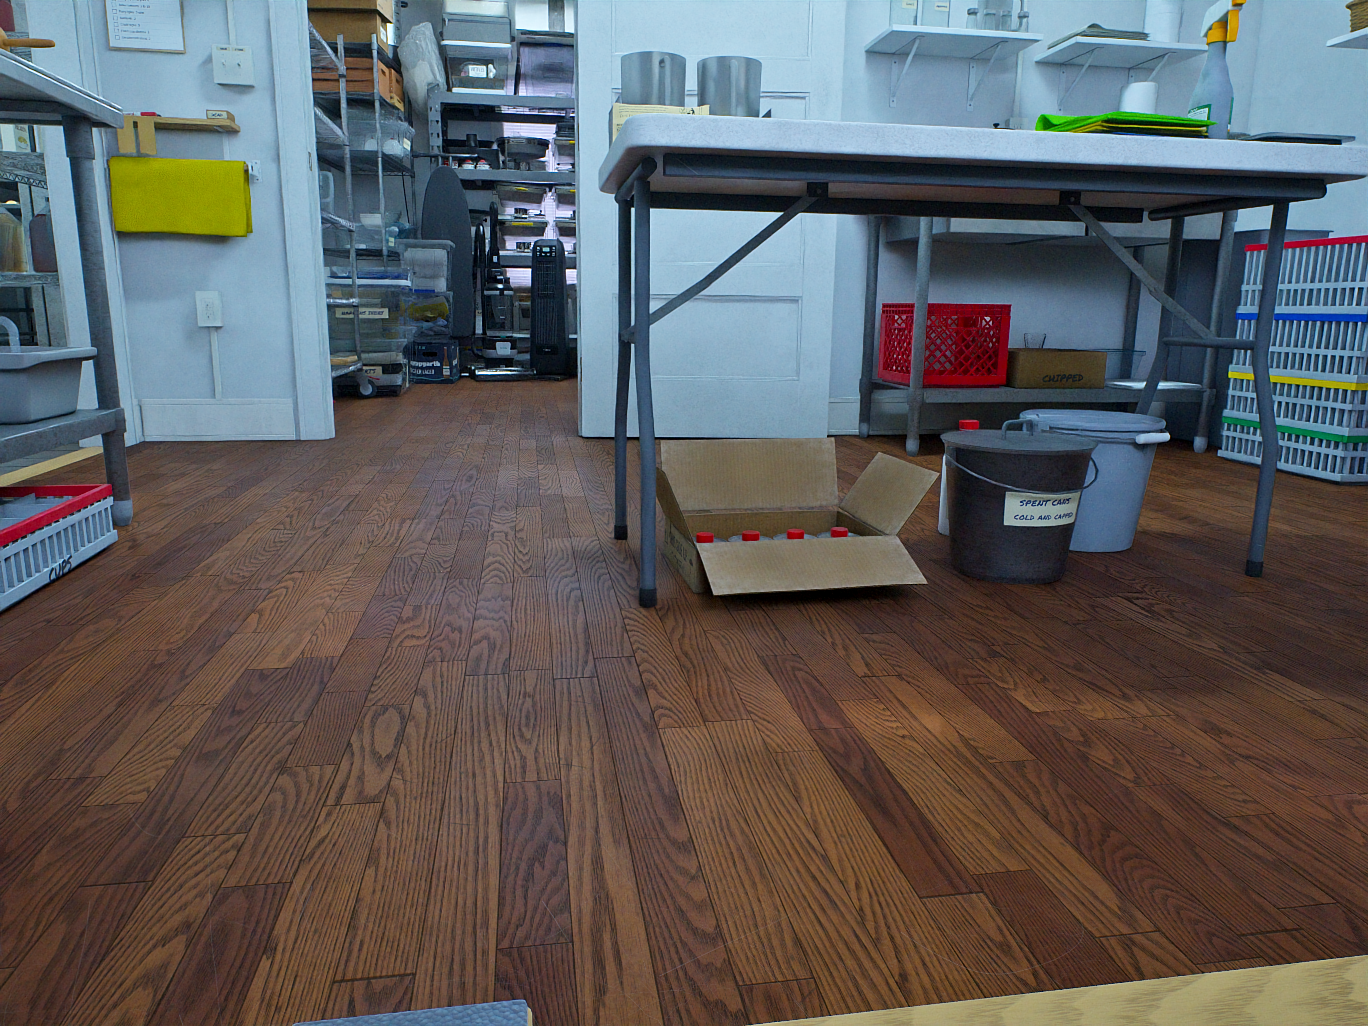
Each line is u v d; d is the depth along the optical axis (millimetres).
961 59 3480
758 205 1894
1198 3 3582
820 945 725
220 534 1981
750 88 1782
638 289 1524
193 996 663
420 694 1182
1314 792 969
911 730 1099
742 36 3221
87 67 2921
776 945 725
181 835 863
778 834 878
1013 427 3805
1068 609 1556
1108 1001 494
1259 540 1748
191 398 3287
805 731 1093
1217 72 1524
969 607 1559
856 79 3433
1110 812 924
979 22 3371
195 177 3054
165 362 3250
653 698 1180
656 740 1065
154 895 776
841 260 3562
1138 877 818
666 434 3487
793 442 1929
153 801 921
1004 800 945
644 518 1511
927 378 3182
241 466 2804
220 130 3099
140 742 1044
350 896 778
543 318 6186
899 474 1799
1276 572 1797
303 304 3271
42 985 672
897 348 3669
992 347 3302
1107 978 694
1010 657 1336
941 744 1065
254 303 3257
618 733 1081
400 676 1239
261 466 2809
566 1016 649
